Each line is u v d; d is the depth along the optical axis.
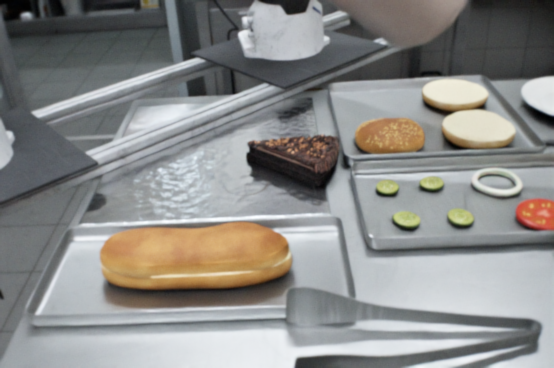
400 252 0.632
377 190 0.731
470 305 0.556
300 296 0.528
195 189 0.773
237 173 0.804
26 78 3.842
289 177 0.786
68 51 4.304
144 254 0.577
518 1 2.519
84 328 0.560
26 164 0.789
